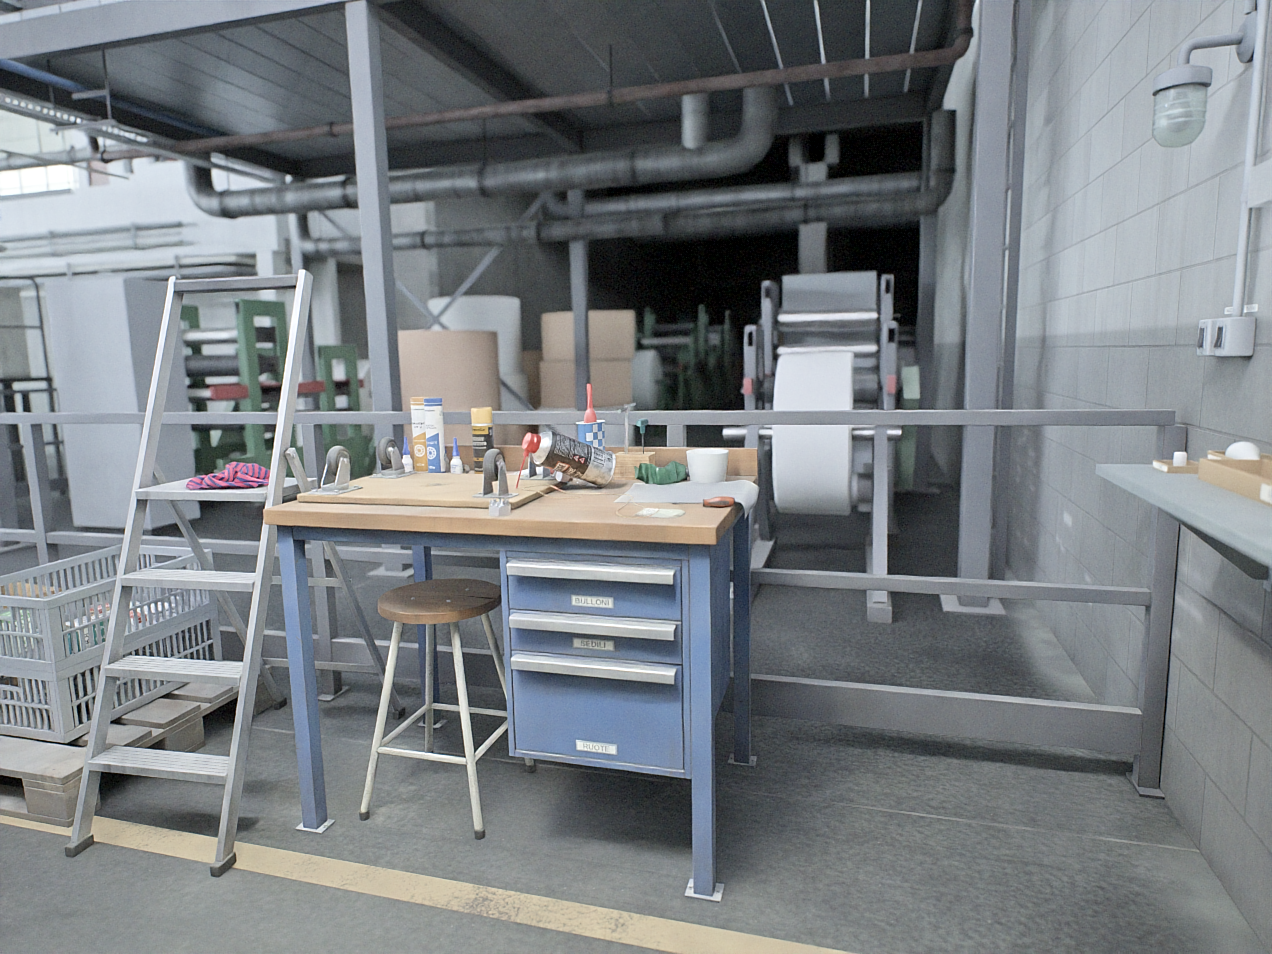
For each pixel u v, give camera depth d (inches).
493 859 77.33
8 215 389.14
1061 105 135.29
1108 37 109.68
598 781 91.03
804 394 151.20
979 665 121.51
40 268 383.67
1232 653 70.15
